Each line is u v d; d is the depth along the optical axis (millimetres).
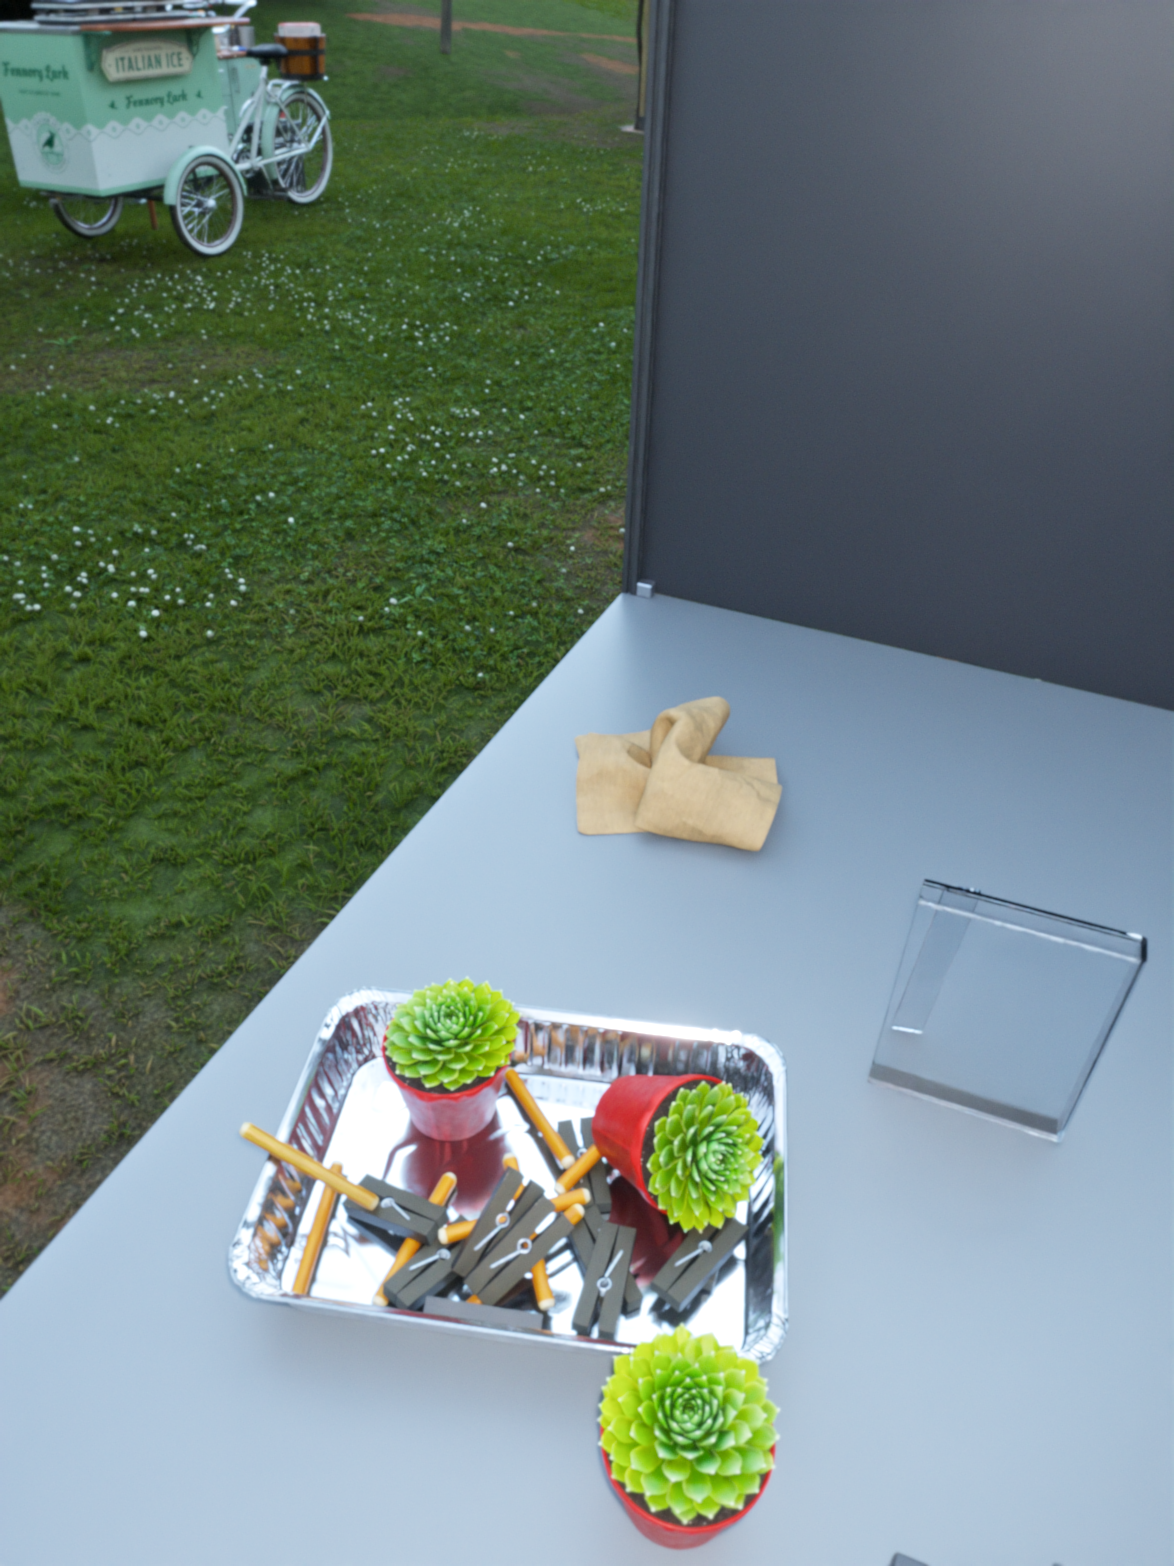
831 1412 641
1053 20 957
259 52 6386
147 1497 592
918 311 1136
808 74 1056
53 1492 591
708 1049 803
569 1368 658
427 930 947
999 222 1062
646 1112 694
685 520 1372
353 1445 619
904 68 1022
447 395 4139
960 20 984
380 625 2746
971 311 1116
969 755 1176
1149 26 932
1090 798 1123
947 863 1036
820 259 1145
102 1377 642
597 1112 746
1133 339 1071
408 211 7081
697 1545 576
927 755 1174
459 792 1100
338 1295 689
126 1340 661
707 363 1253
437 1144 779
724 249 1177
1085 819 1095
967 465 1202
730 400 1267
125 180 5500
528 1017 811
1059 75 977
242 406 4026
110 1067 1689
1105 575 1207
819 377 1213
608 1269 697
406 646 2709
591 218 6972
